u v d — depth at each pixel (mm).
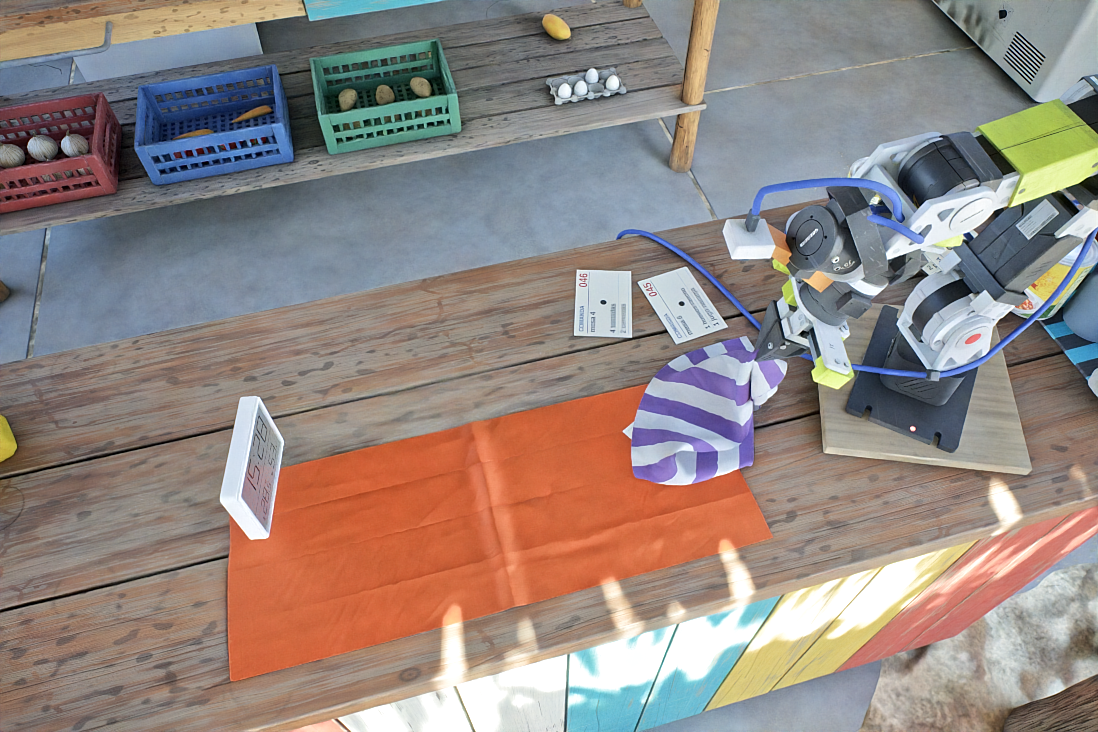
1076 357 985
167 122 2392
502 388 970
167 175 2215
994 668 1707
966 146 649
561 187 2621
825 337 743
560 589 820
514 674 1013
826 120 2818
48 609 812
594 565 835
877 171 670
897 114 2835
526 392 966
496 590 818
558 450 914
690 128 2517
